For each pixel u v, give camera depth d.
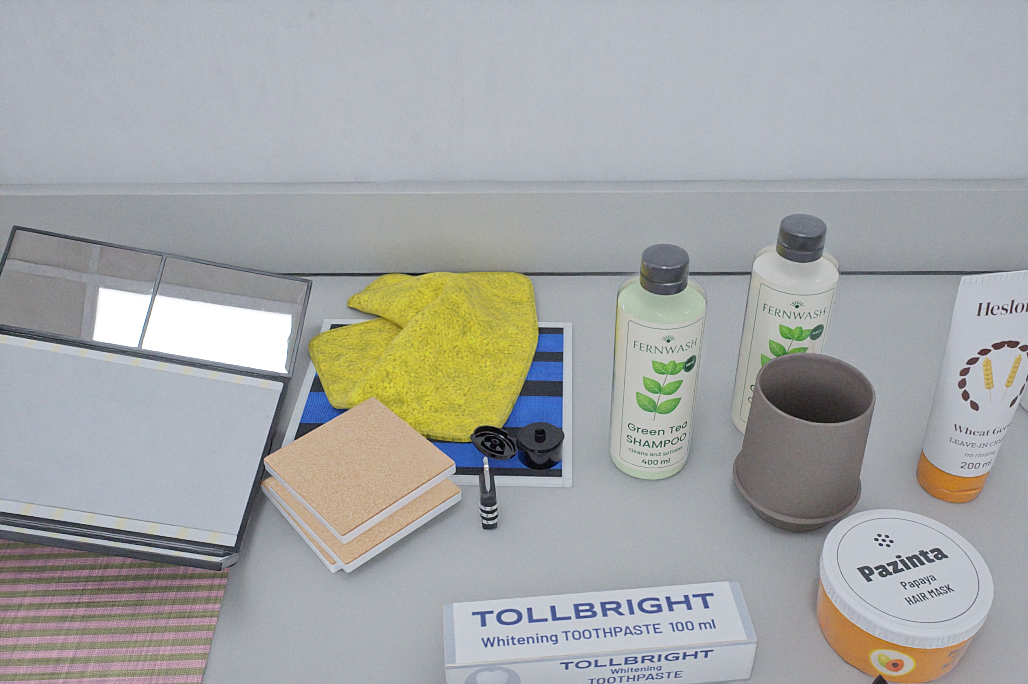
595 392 0.847
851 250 0.971
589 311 0.941
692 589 0.630
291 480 0.722
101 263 0.838
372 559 0.705
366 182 0.959
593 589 0.681
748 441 0.703
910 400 0.833
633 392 0.717
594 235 0.966
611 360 0.881
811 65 0.888
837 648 0.633
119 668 0.634
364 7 0.864
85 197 0.951
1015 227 0.953
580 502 0.746
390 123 0.927
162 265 0.846
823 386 0.721
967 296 0.651
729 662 0.609
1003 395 0.683
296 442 0.752
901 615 0.594
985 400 0.683
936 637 0.584
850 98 0.905
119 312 0.826
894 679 0.616
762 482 0.697
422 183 0.956
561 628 0.607
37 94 0.916
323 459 0.738
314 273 1.026
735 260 0.980
